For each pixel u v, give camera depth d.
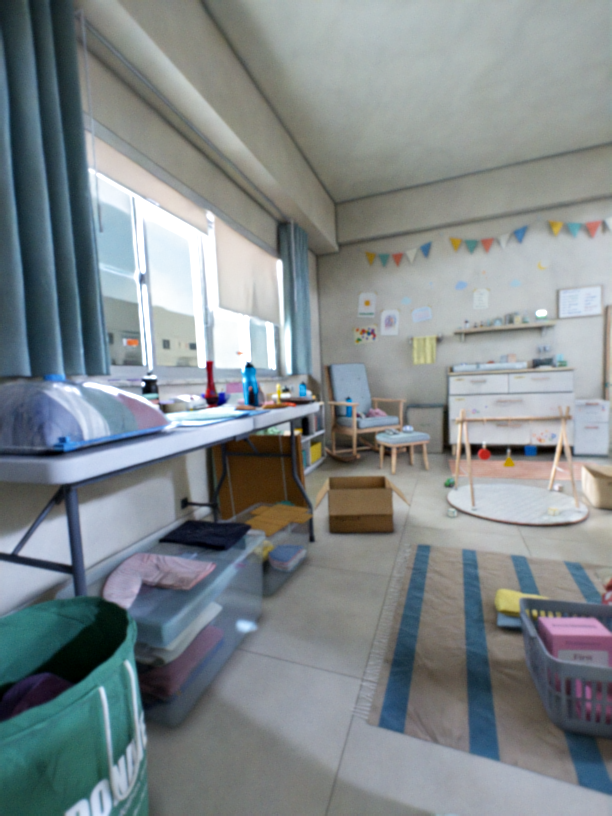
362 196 4.417
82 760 0.565
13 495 1.427
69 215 1.442
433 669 1.119
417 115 3.082
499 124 3.244
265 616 1.418
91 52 1.770
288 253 3.721
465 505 2.437
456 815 0.749
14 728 0.506
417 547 1.916
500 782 0.807
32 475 0.704
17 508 1.440
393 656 1.179
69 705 0.546
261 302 3.413
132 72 1.876
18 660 0.760
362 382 4.337
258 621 1.391
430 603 1.441
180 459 2.322
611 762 0.832
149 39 1.718
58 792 0.539
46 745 0.531
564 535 1.982
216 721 0.986
